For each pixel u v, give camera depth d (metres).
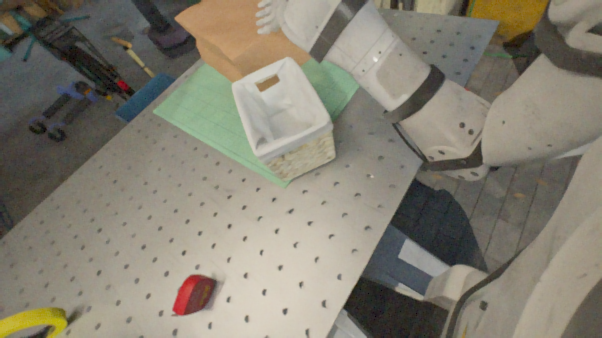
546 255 0.094
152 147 0.722
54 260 0.594
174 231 0.555
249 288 0.452
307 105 0.507
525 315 0.094
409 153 0.515
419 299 0.468
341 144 0.568
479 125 0.317
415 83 0.310
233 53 0.588
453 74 0.594
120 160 0.728
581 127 0.187
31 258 0.615
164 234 0.557
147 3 2.236
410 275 0.766
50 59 3.456
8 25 3.922
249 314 0.430
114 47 3.140
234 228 0.523
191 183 0.615
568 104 0.180
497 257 1.047
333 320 0.396
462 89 0.323
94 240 0.596
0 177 2.249
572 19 0.138
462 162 0.327
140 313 0.477
